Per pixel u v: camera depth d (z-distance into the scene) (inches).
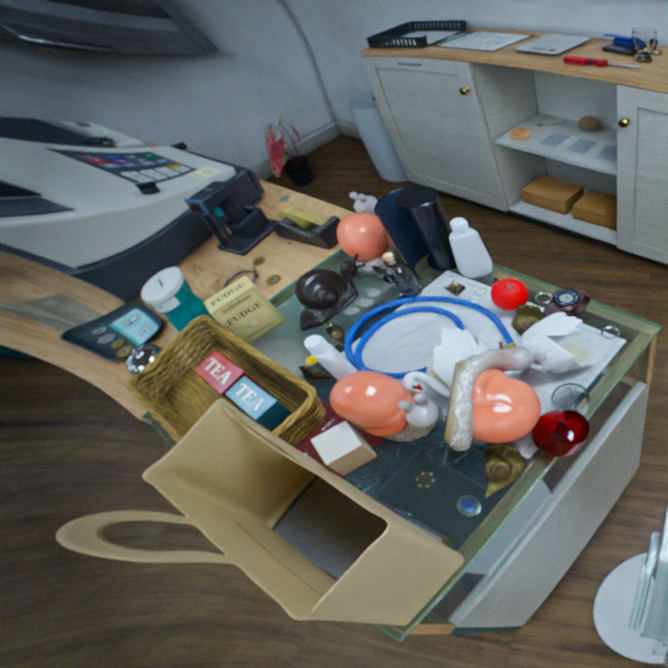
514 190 89.89
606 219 83.93
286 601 13.42
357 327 31.60
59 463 63.75
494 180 85.18
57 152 38.34
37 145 38.80
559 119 82.56
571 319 26.90
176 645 48.83
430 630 22.88
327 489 24.69
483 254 33.07
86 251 31.91
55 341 32.64
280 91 99.08
